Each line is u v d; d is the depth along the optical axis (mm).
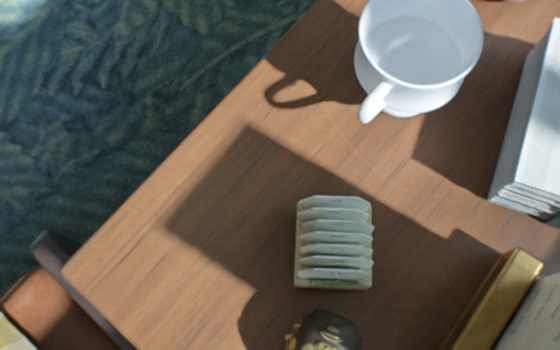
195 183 427
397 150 433
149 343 393
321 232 352
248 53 1334
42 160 1260
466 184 424
